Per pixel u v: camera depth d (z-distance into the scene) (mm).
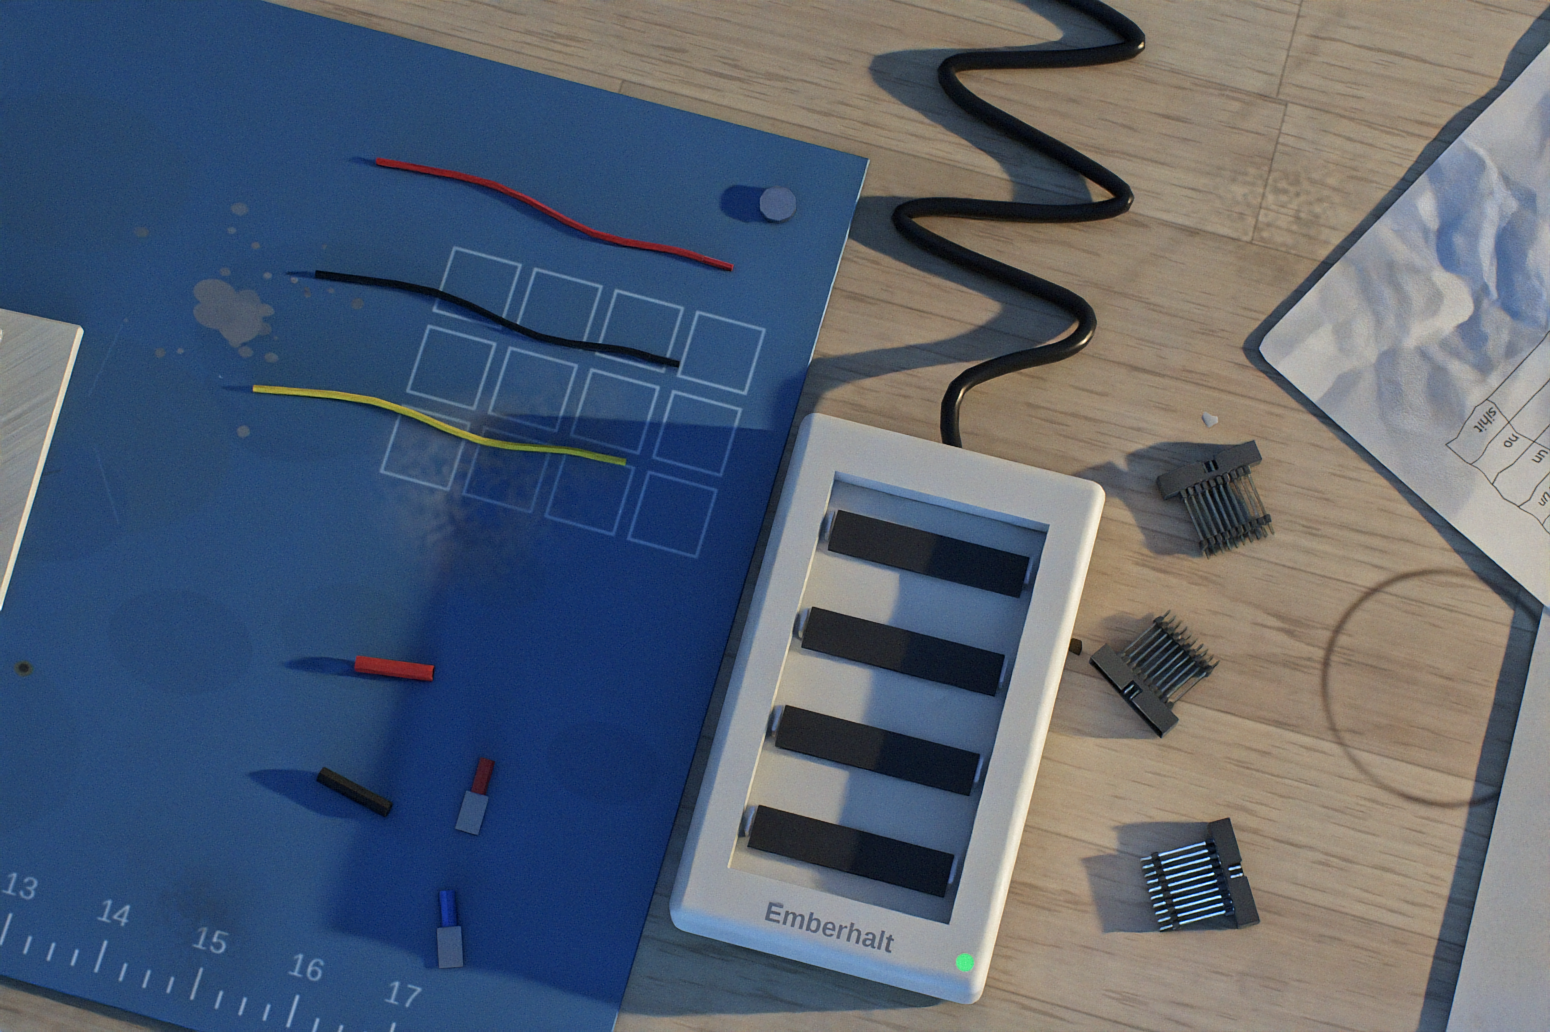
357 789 909
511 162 961
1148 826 911
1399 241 954
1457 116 965
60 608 928
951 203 954
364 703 920
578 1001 898
